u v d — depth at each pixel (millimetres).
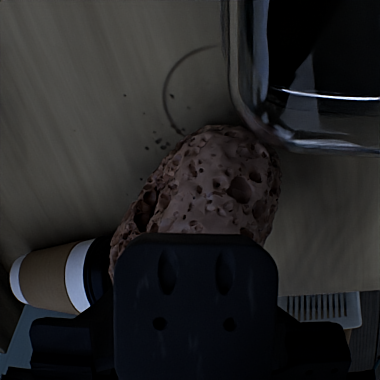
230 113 317
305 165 335
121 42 294
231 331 143
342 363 208
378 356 2061
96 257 372
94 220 404
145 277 142
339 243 380
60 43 300
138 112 327
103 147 351
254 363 144
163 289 144
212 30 281
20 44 304
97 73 311
